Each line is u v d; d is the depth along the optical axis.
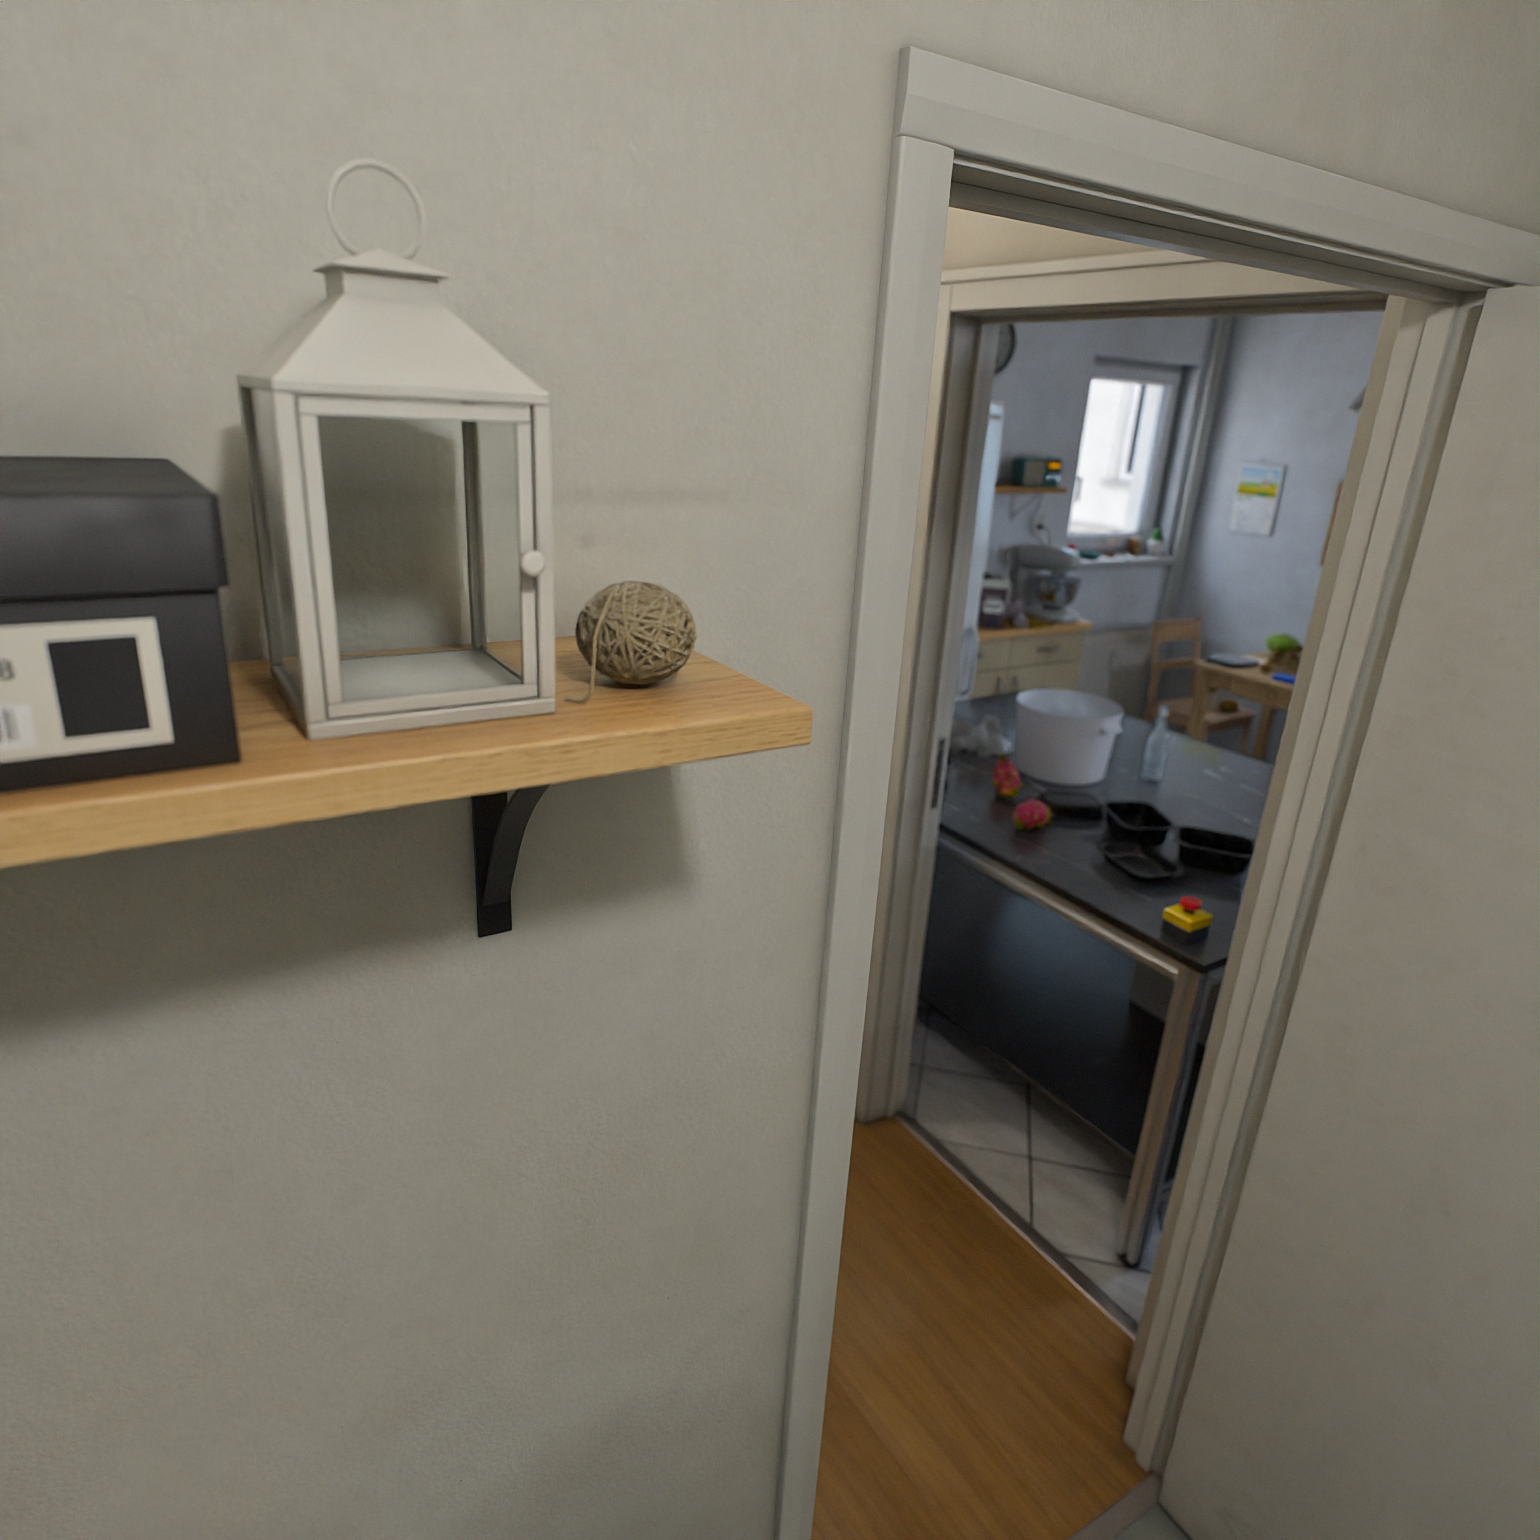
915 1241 2.351
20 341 0.479
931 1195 2.491
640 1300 0.919
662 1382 0.973
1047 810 2.600
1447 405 1.221
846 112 0.662
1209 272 1.561
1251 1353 1.592
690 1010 0.840
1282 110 0.874
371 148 0.529
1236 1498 1.654
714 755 0.526
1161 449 5.399
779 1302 1.031
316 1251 0.722
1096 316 1.834
